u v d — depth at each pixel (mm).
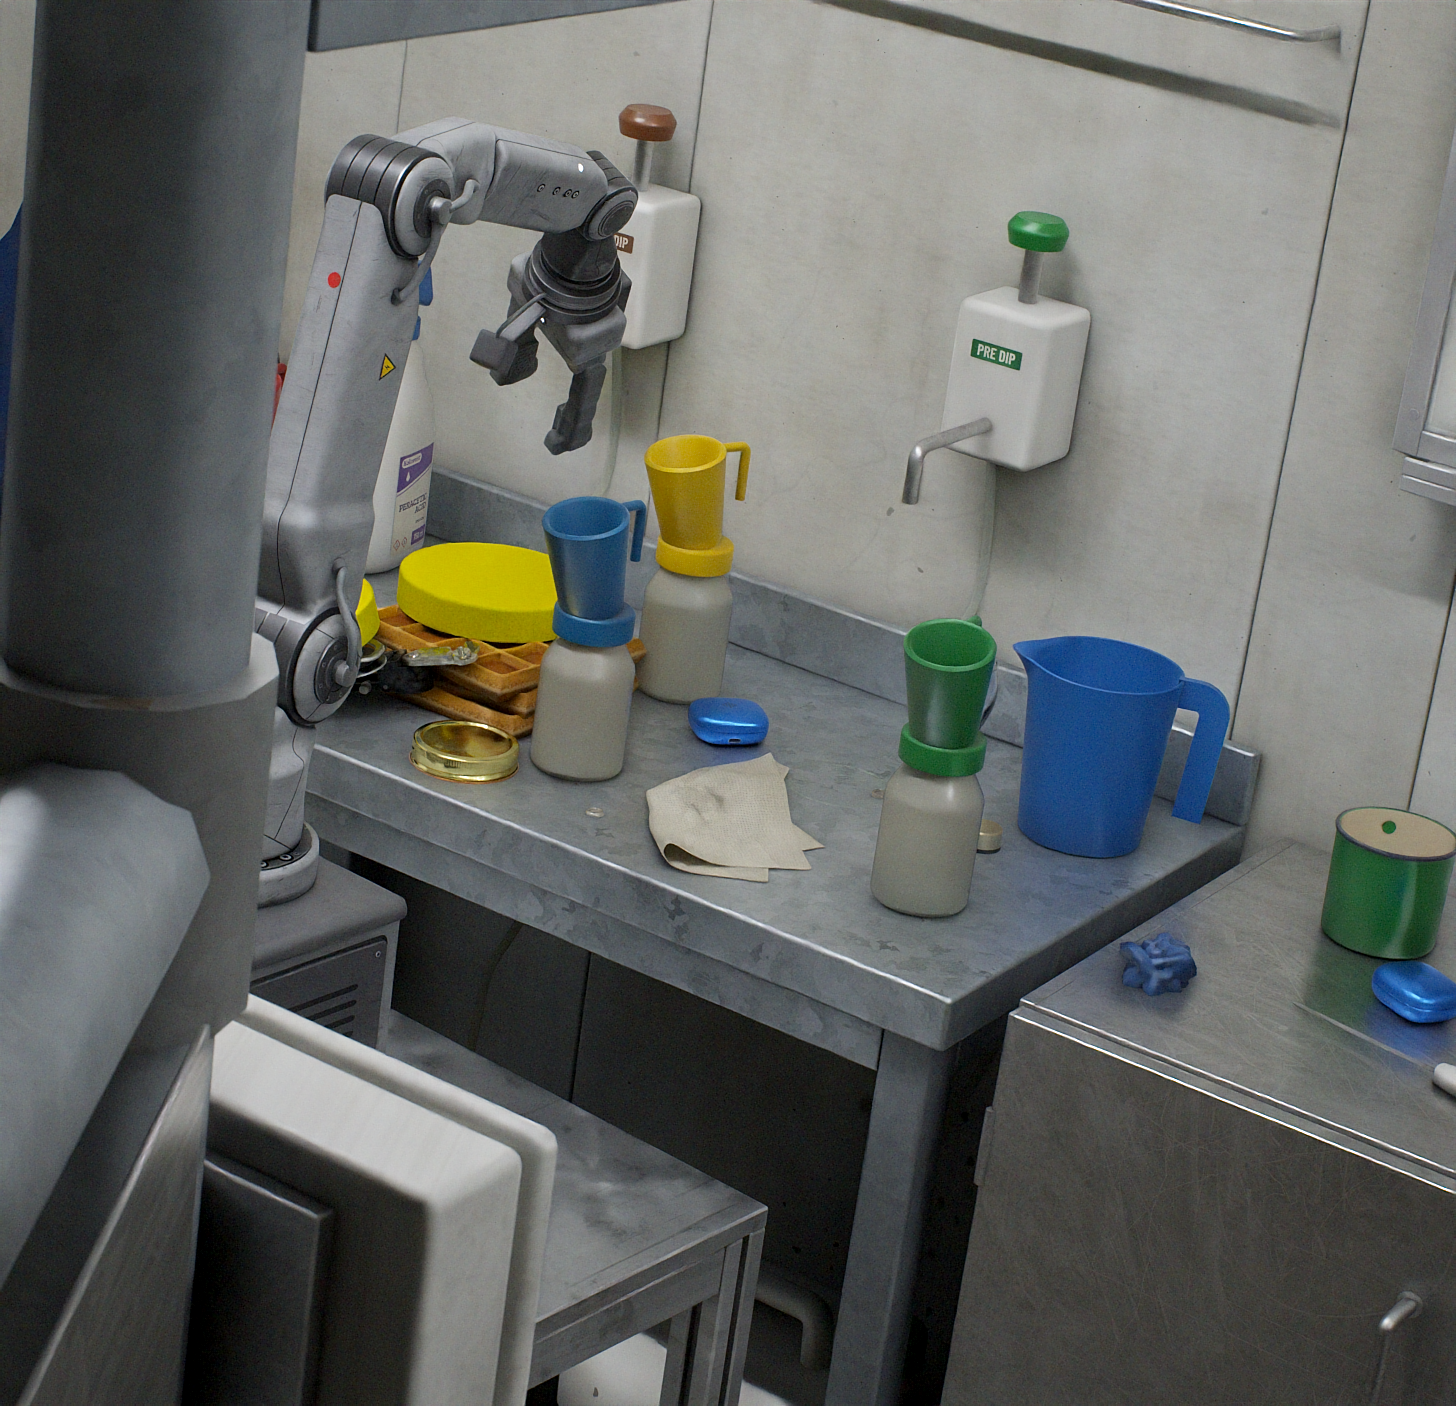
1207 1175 2365
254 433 667
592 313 2557
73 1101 586
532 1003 3229
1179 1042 2408
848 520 2935
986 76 2779
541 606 2811
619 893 2560
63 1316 572
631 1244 2393
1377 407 2657
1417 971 2496
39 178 644
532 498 3101
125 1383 634
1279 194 2665
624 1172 2483
